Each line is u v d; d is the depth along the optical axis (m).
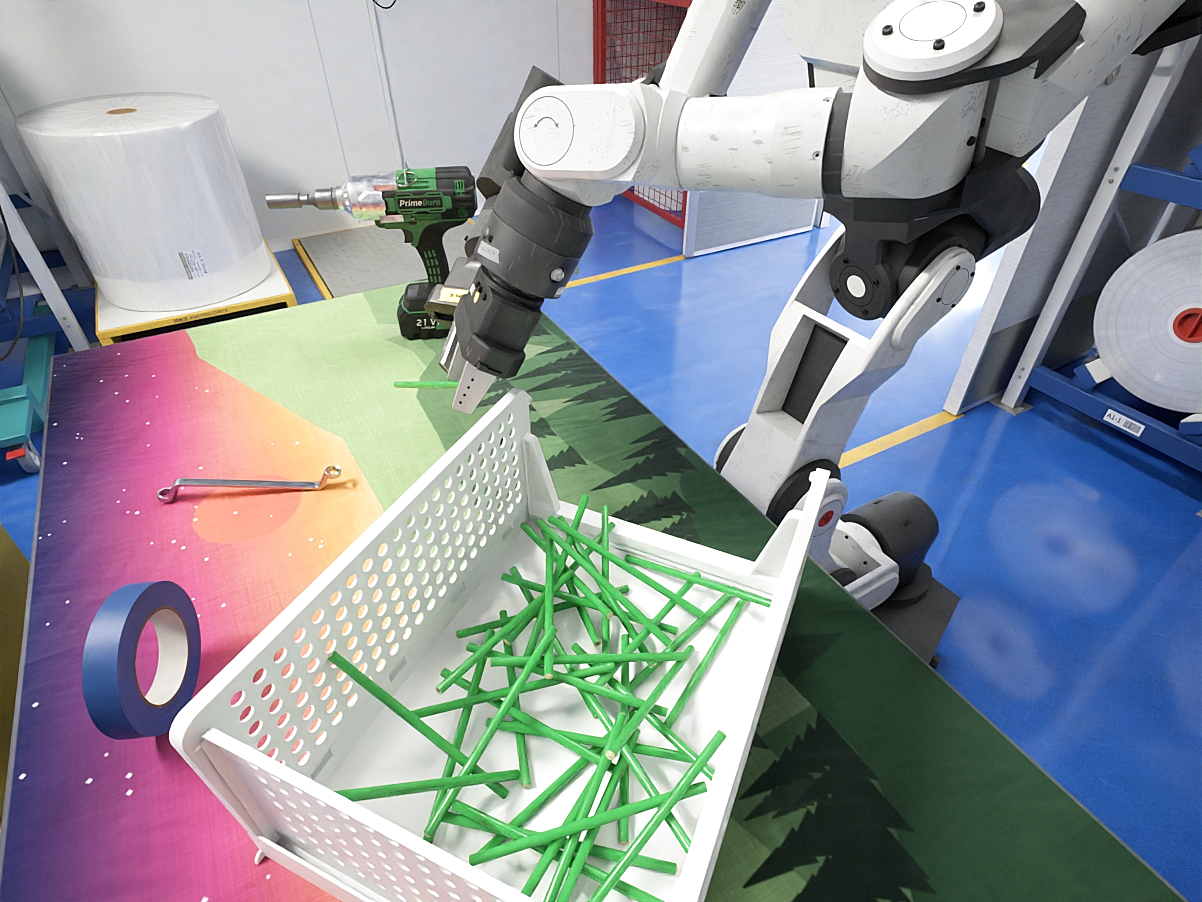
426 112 3.313
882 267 0.852
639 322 2.737
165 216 2.344
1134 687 1.464
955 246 0.851
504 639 0.618
